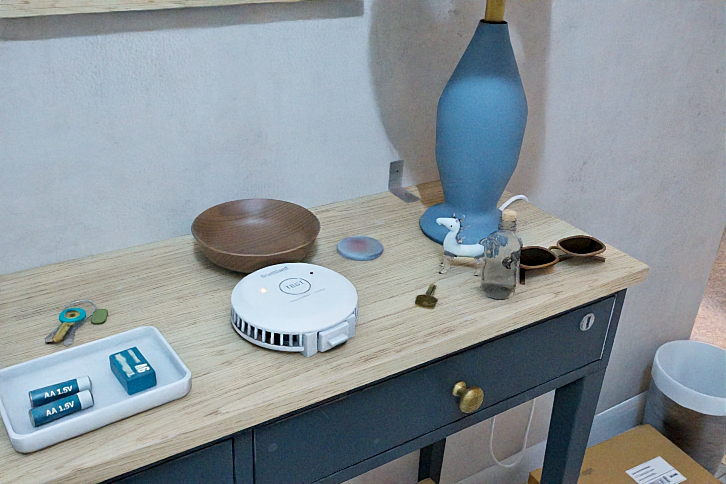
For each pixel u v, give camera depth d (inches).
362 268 33.59
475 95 32.73
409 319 29.98
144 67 31.34
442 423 32.22
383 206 39.81
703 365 66.65
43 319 28.83
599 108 48.96
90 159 31.75
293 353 27.56
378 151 40.25
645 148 53.76
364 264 33.94
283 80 35.22
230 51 33.14
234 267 31.30
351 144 39.04
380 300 31.19
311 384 25.97
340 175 39.52
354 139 39.01
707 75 54.10
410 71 39.12
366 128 39.14
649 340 66.78
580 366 36.64
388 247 35.56
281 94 35.48
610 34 46.46
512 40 42.15
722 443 62.10
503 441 60.39
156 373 25.89
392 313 30.32
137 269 32.62
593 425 66.99
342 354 27.64
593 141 50.11
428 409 31.22
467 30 40.04
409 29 37.94
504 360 32.77
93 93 30.64
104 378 25.52
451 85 33.68
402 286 32.31
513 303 31.45
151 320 29.10
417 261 34.42
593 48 46.15
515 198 40.86
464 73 33.06
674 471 58.09
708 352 66.07
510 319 30.67
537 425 62.30
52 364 25.69
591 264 34.91
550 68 44.81
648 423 65.28
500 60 32.53
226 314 29.71
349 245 34.98
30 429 23.12
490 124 32.83
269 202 35.63
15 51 28.37
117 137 31.99
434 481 54.96
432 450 52.92
